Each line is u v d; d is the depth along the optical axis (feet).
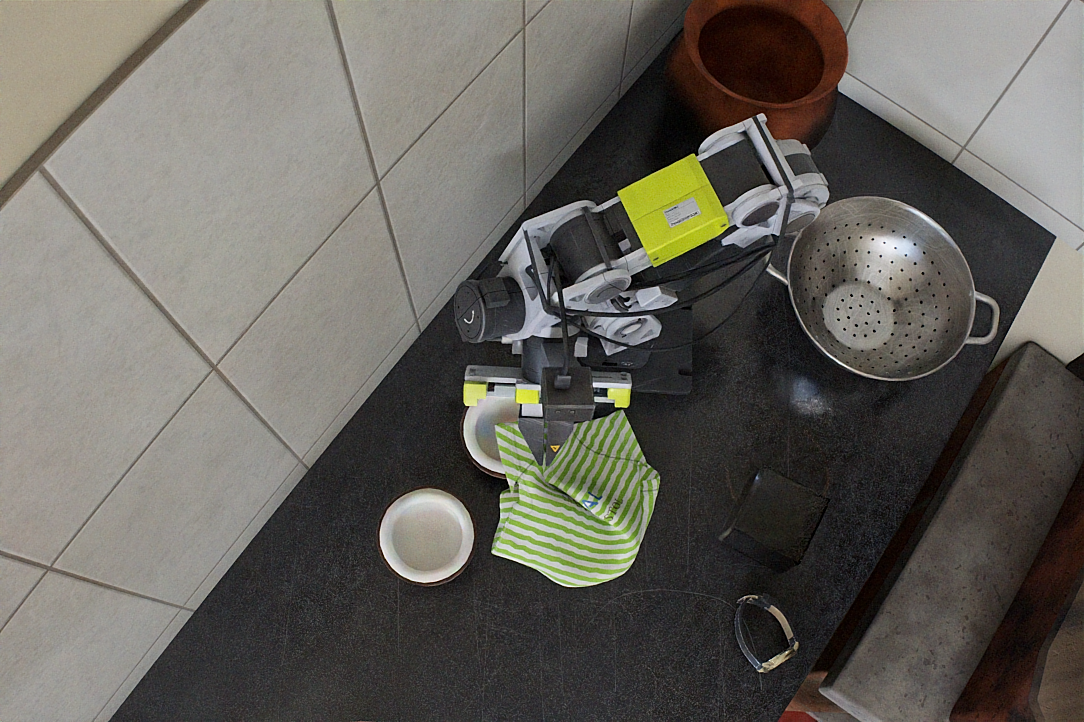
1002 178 3.707
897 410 3.487
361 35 2.013
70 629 2.452
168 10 1.507
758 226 2.741
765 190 2.595
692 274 2.870
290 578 3.271
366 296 2.923
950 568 4.064
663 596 3.261
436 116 2.579
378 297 3.011
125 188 1.646
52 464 1.944
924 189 3.805
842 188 3.800
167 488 2.503
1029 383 4.357
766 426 3.465
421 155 2.650
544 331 2.929
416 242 3.007
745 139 2.660
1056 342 4.333
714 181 2.660
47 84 1.371
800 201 2.712
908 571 4.062
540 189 3.763
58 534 2.126
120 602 2.645
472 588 3.267
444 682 3.159
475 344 3.564
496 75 2.746
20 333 1.614
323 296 2.658
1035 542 4.099
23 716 2.478
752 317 3.607
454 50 2.427
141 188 1.687
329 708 3.124
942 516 4.143
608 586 3.272
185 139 1.715
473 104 2.736
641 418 3.473
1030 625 3.614
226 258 2.096
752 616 3.237
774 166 2.613
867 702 3.873
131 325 1.919
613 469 3.363
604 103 3.789
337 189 2.353
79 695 2.750
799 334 3.585
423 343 3.564
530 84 3.009
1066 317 4.143
